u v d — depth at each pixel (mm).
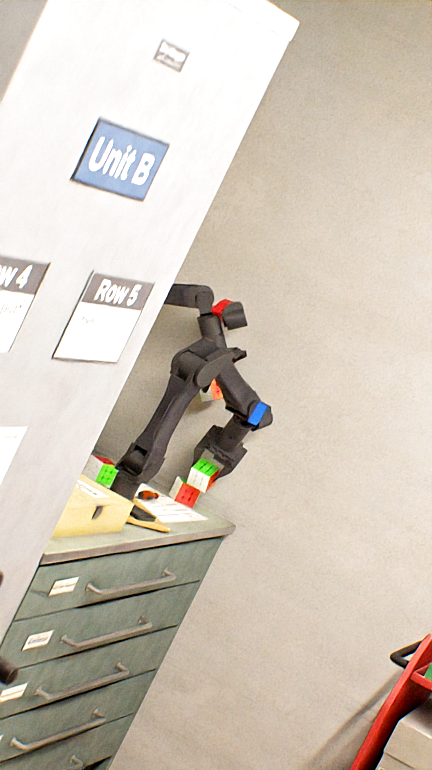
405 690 3908
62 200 2148
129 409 4608
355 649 4356
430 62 4329
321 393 4410
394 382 4339
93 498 3776
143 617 4210
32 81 1953
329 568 4388
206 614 4509
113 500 3837
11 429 2331
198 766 4504
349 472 4376
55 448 2484
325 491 4398
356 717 4349
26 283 2168
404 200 4343
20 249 2116
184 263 4562
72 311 2320
